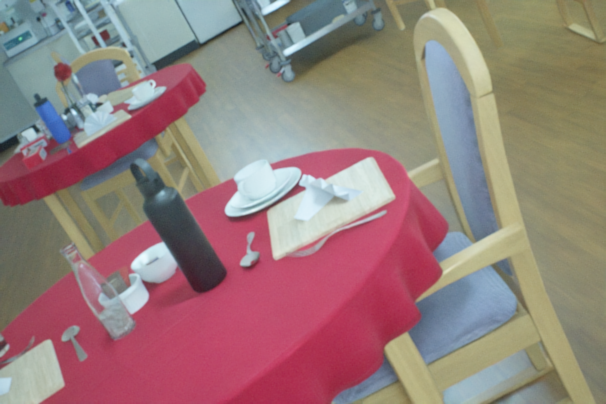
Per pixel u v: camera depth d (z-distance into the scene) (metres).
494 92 4.158
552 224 2.833
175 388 1.378
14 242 6.176
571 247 2.660
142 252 2.050
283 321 1.400
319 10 6.461
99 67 4.709
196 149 3.961
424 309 1.766
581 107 3.525
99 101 4.483
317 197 1.716
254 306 1.501
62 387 1.592
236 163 5.218
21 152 4.328
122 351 1.604
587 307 2.363
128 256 2.074
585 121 3.392
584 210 2.813
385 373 1.692
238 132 5.843
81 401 1.502
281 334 1.365
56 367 1.665
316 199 1.715
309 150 4.754
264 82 6.819
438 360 1.697
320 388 1.339
